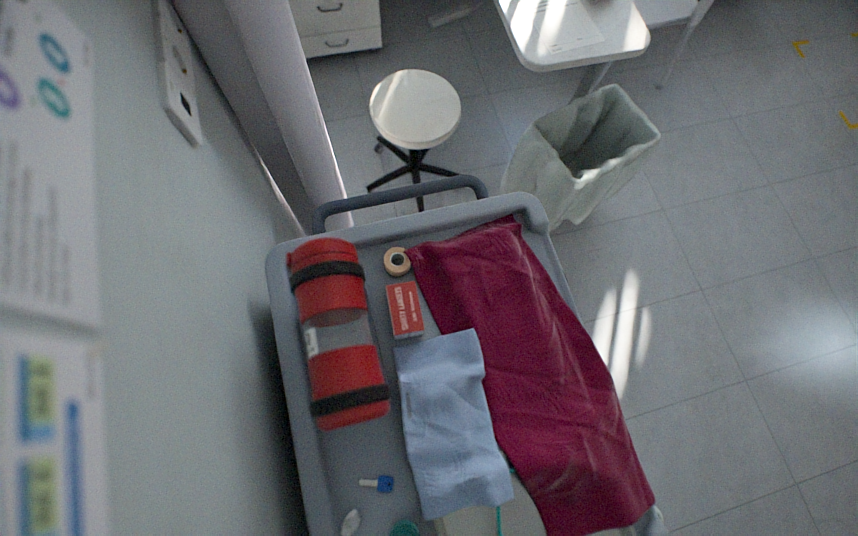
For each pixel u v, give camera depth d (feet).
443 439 1.877
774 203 6.703
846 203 6.821
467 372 1.984
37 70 0.976
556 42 4.150
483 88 6.961
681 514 5.105
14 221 0.811
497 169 6.473
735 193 6.703
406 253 2.191
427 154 6.456
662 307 5.964
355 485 1.912
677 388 5.605
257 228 2.683
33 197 0.874
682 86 7.342
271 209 3.252
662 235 6.342
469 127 6.683
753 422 5.542
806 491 5.314
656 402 5.521
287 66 2.331
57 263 0.896
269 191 3.341
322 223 2.291
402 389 1.940
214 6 1.972
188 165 1.781
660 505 5.118
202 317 1.556
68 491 0.787
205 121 2.153
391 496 1.910
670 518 5.081
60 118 1.020
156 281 1.293
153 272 1.288
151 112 1.549
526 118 6.835
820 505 5.273
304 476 1.834
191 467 1.231
